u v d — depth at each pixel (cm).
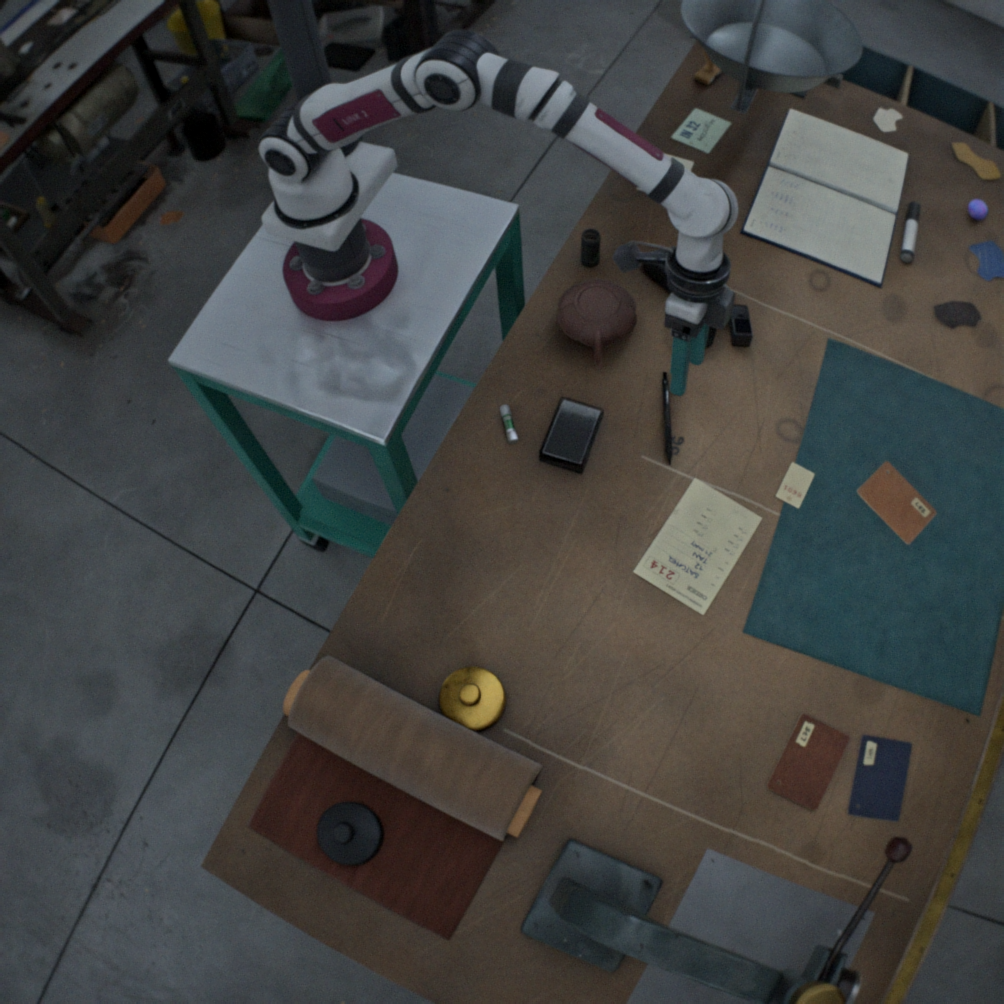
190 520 200.9
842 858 85.5
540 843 88.6
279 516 200.2
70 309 223.5
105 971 154.8
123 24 176.4
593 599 100.0
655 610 99.1
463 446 109.0
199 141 245.2
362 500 166.3
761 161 128.5
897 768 89.2
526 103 73.3
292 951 158.2
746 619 98.0
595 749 92.8
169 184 251.2
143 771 175.4
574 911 71.9
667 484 105.6
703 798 89.7
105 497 204.7
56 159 181.7
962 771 88.3
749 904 84.2
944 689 92.6
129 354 223.0
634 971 81.9
